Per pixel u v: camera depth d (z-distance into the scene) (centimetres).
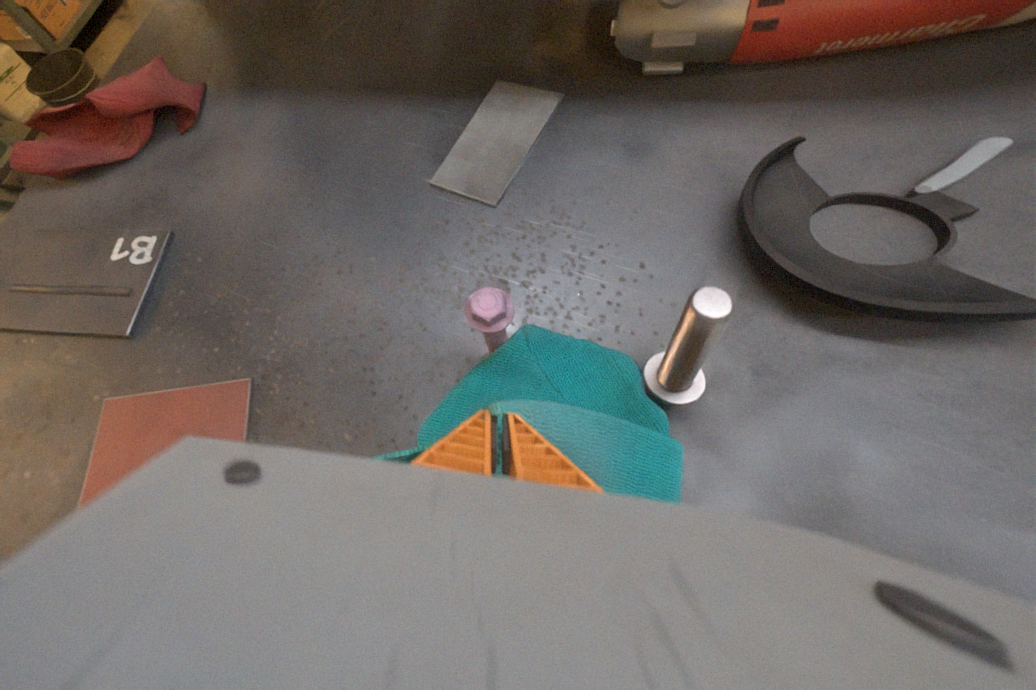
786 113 41.8
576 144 45.1
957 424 31.2
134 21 244.0
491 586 7.2
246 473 9.4
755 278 36.5
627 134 44.4
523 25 53.3
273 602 6.7
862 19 39.1
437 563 7.6
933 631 7.8
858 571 8.7
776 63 44.1
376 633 6.3
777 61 44.2
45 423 44.7
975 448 30.8
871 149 39.0
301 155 52.4
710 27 40.9
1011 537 29.4
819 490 30.7
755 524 9.4
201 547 7.7
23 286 51.3
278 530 8.1
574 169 44.0
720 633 6.9
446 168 46.7
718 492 31.4
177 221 52.1
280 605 6.6
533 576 7.4
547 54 50.7
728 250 37.8
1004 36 41.0
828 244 36.5
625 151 43.6
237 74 60.8
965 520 29.7
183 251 50.1
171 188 54.5
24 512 41.4
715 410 33.3
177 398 42.2
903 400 31.9
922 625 7.9
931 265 34.0
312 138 53.1
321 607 6.6
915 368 32.5
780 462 31.5
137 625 6.3
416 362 39.4
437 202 45.8
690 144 42.5
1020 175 36.5
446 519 8.7
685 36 41.3
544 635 6.4
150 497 8.9
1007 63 40.1
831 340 33.8
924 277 33.7
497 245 42.4
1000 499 29.9
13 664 6.0
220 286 47.1
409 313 41.4
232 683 5.6
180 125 58.4
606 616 6.8
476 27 54.9
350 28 59.8
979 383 31.9
